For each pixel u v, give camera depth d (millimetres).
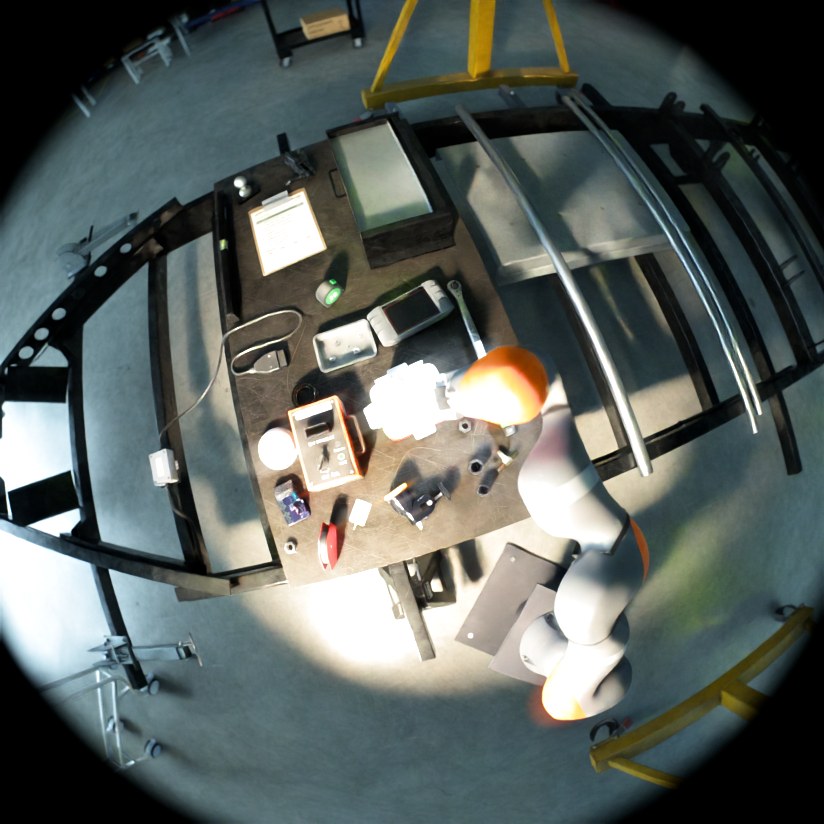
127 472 1761
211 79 2444
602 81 2188
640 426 1670
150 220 1313
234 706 1500
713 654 1399
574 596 598
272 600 1610
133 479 1752
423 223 1144
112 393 1855
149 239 1385
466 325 1171
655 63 2294
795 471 1153
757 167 1261
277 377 1197
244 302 1257
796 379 1096
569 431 662
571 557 1580
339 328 1182
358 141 1276
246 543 1666
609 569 600
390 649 1545
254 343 1225
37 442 1838
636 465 1095
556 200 1336
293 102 2231
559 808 1271
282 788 1382
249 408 1184
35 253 2196
